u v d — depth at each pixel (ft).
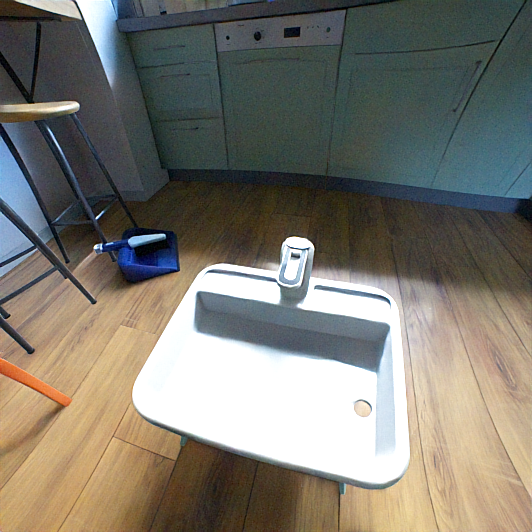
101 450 1.948
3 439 2.031
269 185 5.407
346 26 3.130
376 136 4.011
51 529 1.627
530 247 3.637
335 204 4.726
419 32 3.019
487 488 1.679
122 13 3.672
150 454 1.932
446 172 4.073
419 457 1.823
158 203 5.110
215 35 3.566
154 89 4.280
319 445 1.354
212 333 1.952
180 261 3.724
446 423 1.983
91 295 3.138
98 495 1.731
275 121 4.268
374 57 3.277
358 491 1.699
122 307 3.130
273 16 3.248
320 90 3.743
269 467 1.854
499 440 1.874
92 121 4.193
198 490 1.747
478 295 2.988
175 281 3.428
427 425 1.986
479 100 3.315
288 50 3.459
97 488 1.761
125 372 2.487
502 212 4.435
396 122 3.774
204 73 3.932
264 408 1.531
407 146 3.977
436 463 1.787
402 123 3.759
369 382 1.606
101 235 3.501
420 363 2.406
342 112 3.893
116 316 3.027
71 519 1.650
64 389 2.342
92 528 1.611
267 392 1.606
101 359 2.596
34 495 1.755
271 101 4.040
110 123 4.151
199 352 1.836
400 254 3.630
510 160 3.699
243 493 1.729
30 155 3.860
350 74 3.482
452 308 2.874
